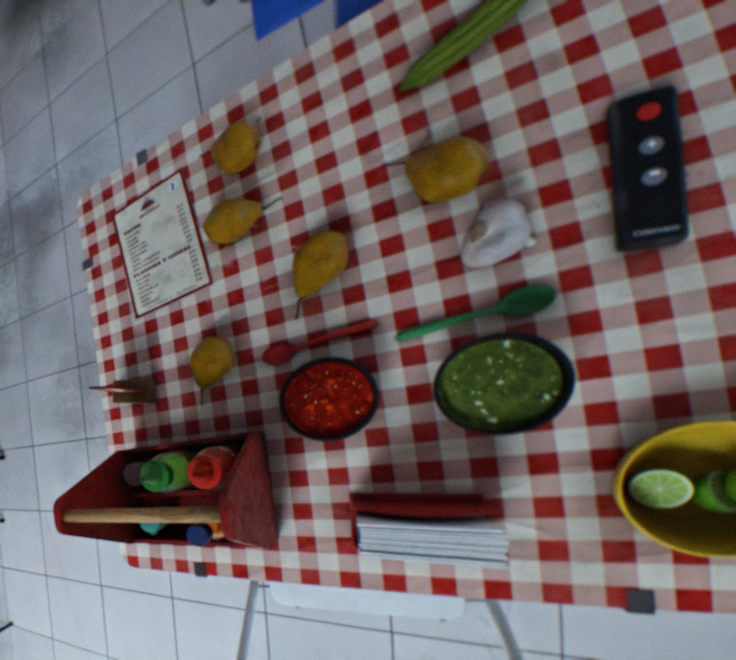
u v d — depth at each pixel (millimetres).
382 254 446
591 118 317
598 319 329
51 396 1797
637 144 290
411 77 393
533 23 335
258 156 532
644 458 310
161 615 1464
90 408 1649
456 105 386
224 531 354
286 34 1063
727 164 263
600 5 301
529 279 361
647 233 293
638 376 313
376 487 464
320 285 469
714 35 256
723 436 269
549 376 329
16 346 1942
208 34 1217
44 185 1763
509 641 506
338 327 483
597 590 336
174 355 641
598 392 332
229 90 1189
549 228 347
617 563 326
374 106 437
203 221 594
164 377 655
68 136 1652
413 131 414
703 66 264
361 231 459
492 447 389
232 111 551
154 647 1489
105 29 1489
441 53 369
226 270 575
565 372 317
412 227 424
